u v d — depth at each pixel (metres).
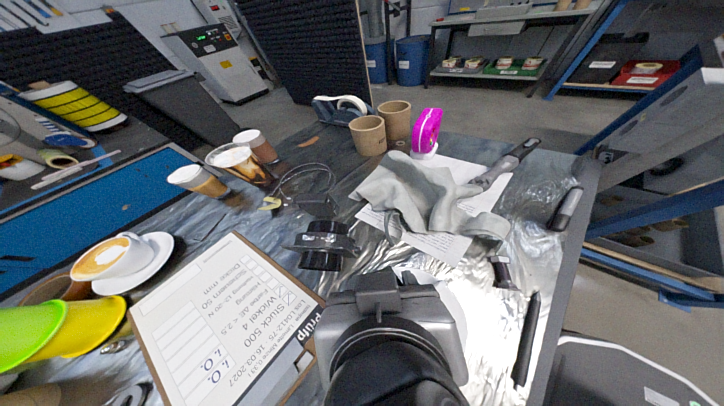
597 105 1.763
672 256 0.760
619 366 0.543
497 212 0.349
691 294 0.703
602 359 0.556
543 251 0.293
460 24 1.838
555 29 1.898
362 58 1.656
